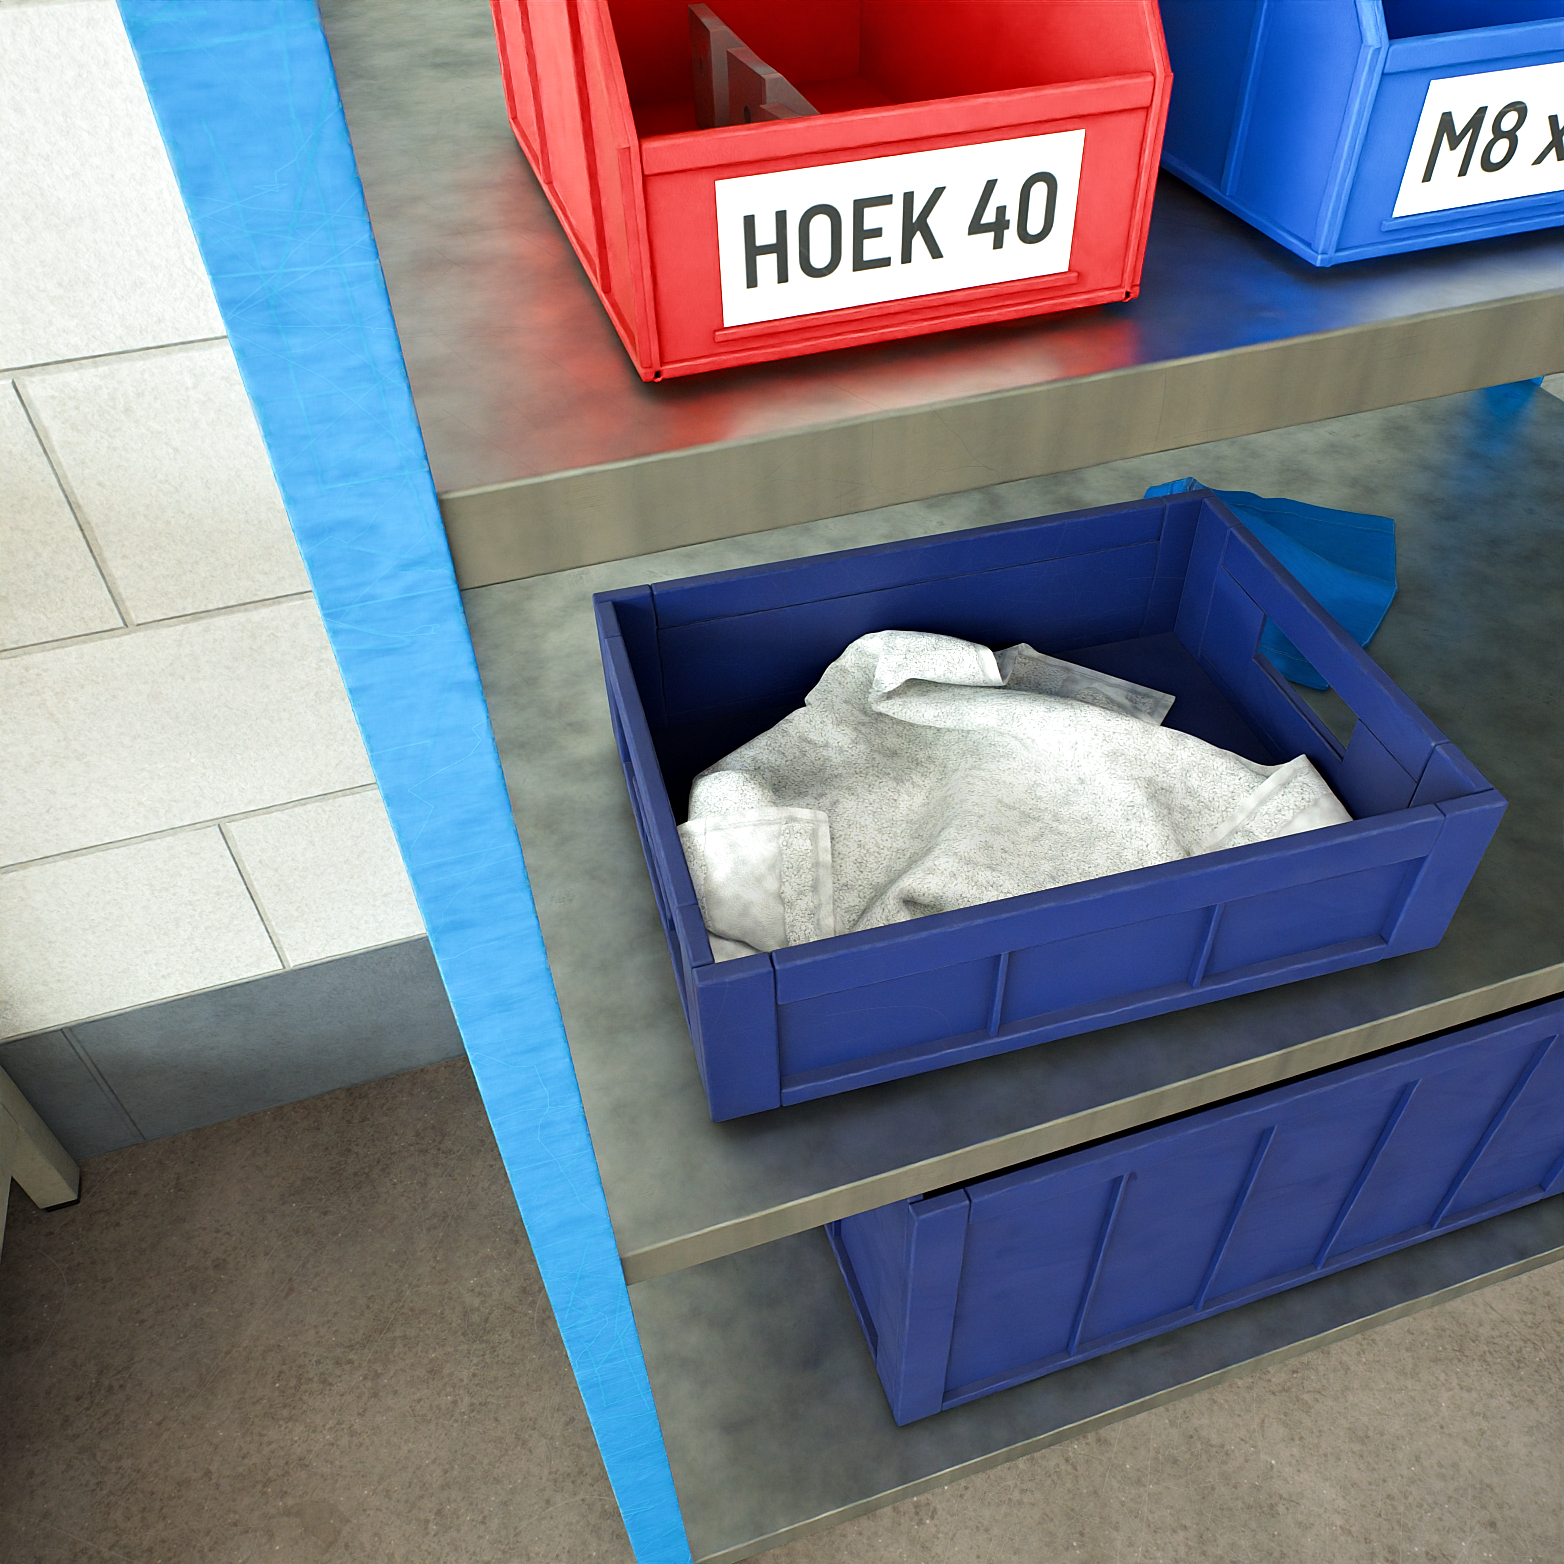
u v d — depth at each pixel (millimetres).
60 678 966
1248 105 412
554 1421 1122
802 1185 622
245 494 918
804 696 855
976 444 363
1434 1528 1045
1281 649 901
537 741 858
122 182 771
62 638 946
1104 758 740
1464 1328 1160
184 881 1126
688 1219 611
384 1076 1378
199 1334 1185
